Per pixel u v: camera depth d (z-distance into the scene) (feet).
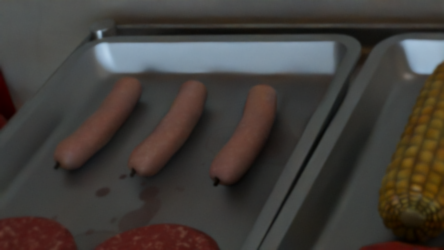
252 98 2.700
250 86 2.917
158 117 2.890
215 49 2.960
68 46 3.530
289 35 2.886
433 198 2.139
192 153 2.706
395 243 2.035
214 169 2.506
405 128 2.393
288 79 2.894
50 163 2.819
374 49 2.723
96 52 3.105
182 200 2.547
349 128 2.485
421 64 2.738
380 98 2.649
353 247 2.263
